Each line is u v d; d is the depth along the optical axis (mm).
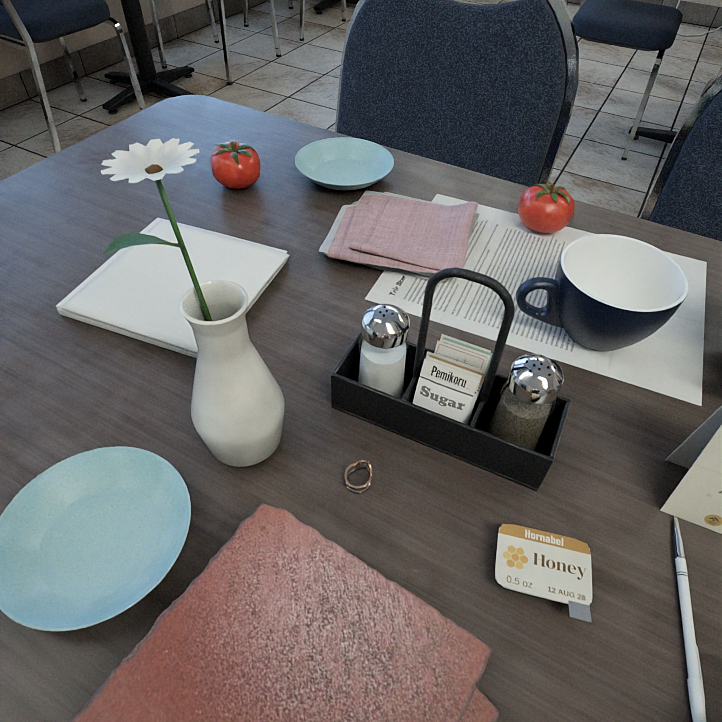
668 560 352
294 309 503
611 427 423
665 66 3039
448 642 279
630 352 478
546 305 471
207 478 383
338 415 423
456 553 352
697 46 3280
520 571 330
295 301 511
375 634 280
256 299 510
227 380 328
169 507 358
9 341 466
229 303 323
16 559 331
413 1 877
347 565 304
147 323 467
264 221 597
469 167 961
